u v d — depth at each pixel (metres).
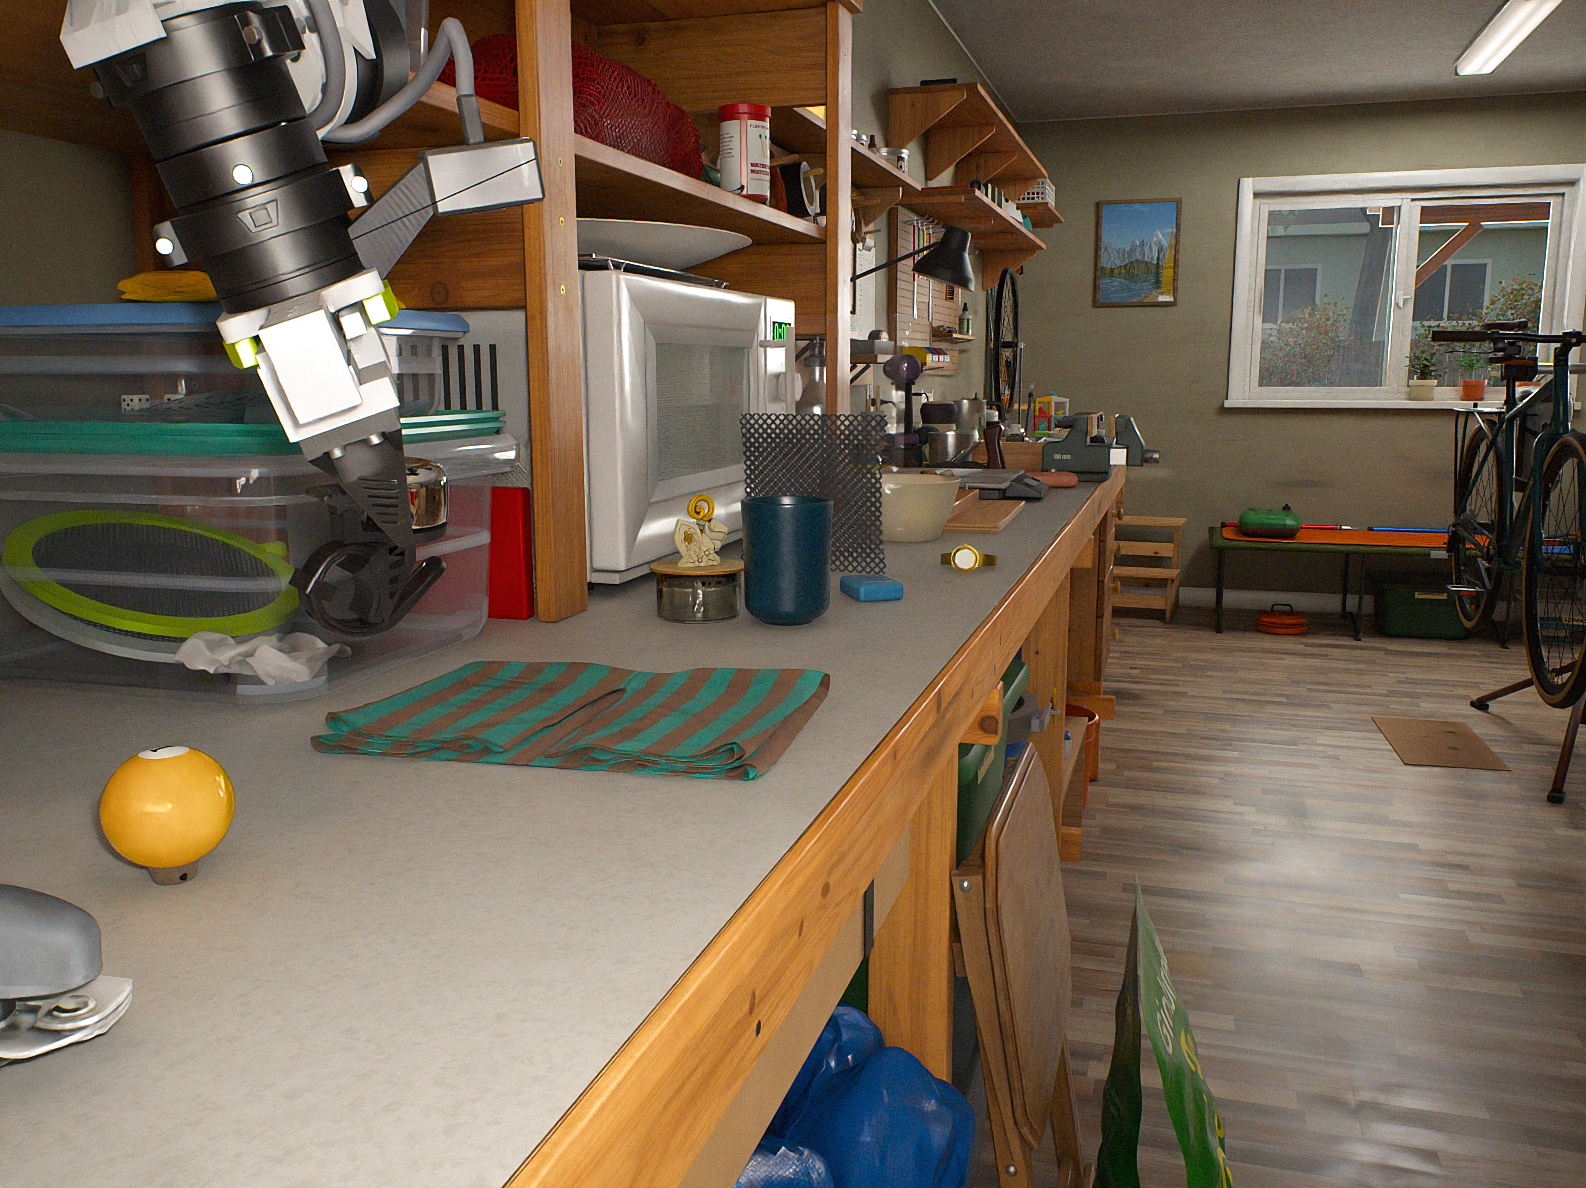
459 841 0.594
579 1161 0.369
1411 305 6.257
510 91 1.134
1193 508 6.587
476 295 1.099
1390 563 6.357
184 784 0.529
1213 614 6.424
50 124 0.994
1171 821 3.488
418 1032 0.423
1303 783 3.805
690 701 0.810
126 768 0.531
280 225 0.457
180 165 0.451
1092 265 6.538
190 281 0.793
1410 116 6.016
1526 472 4.164
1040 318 6.655
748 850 0.583
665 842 0.593
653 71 1.965
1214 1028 2.393
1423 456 6.235
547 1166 0.353
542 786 0.673
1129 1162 1.417
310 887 0.542
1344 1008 2.467
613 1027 0.426
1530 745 4.184
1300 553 6.472
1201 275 6.395
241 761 0.717
